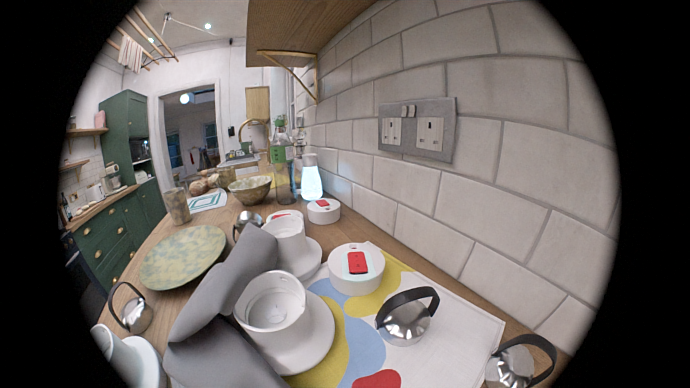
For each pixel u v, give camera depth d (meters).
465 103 0.146
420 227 0.256
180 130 4.207
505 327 0.106
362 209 0.402
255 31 0.238
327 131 0.480
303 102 0.616
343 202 0.482
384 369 0.106
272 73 1.351
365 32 0.237
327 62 0.390
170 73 1.202
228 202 0.511
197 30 0.931
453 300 0.169
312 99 0.531
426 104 0.185
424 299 0.181
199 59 1.367
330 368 0.111
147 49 0.670
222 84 1.727
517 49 0.063
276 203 0.497
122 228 0.763
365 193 0.378
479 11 0.070
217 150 5.223
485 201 0.154
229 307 0.092
